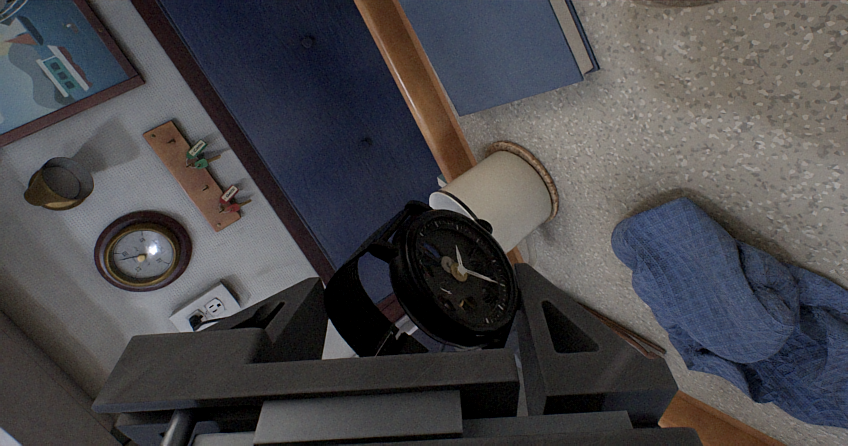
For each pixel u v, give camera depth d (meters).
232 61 0.805
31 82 0.748
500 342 0.117
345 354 1.076
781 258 0.248
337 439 0.080
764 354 0.246
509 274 0.130
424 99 0.452
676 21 0.221
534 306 0.126
